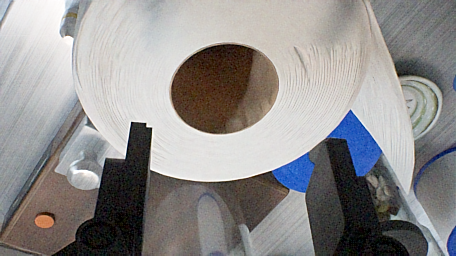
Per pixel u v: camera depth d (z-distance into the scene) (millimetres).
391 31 545
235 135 242
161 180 570
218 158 250
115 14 202
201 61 289
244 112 248
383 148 320
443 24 547
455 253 617
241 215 619
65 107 553
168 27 206
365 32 222
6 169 594
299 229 715
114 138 237
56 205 574
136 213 149
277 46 217
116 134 235
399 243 153
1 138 567
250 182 588
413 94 587
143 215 153
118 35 207
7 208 629
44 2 482
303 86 231
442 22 545
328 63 226
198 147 244
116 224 146
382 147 321
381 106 293
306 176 512
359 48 223
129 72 216
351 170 169
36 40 504
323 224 175
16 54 510
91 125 493
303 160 499
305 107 238
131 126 172
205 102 258
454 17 543
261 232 710
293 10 208
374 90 290
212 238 637
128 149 164
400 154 292
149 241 627
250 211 616
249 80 262
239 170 257
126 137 237
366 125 338
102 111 227
